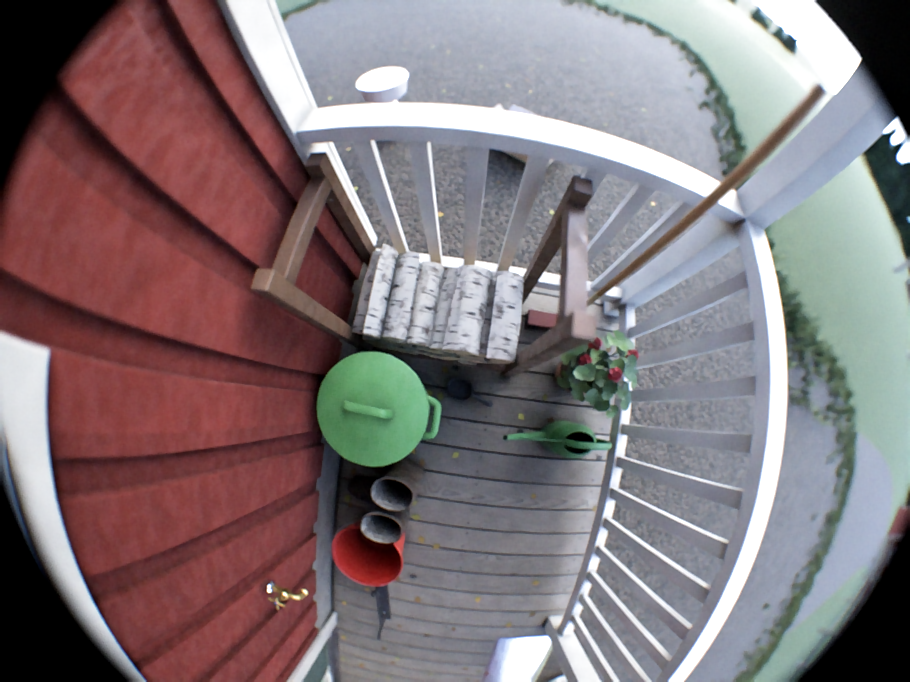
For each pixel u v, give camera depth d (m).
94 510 0.114
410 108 0.501
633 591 0.611
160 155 0.212
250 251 0.499
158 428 0.291
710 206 0.384
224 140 0.341
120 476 0.197
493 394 1.273
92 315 0.170
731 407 1.260
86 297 0.150
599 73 1.901
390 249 0.941
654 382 1.292
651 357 0.945
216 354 0.461
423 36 2.003
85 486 0.118
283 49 0.322
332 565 1.068
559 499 1.169
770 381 0.389
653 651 0.364
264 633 0.427
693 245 0.706
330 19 2.323
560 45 2.025
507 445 1.223
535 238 1.441
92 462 0.146
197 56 0.171
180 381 0.350
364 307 0.953
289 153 0.525
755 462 0.376
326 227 0.801
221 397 0.462
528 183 0.656
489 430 1.237
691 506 1.140
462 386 1.273
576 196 0.553
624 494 0.901
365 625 0.980
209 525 0.376
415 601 1.036
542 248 0.795
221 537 0.420
